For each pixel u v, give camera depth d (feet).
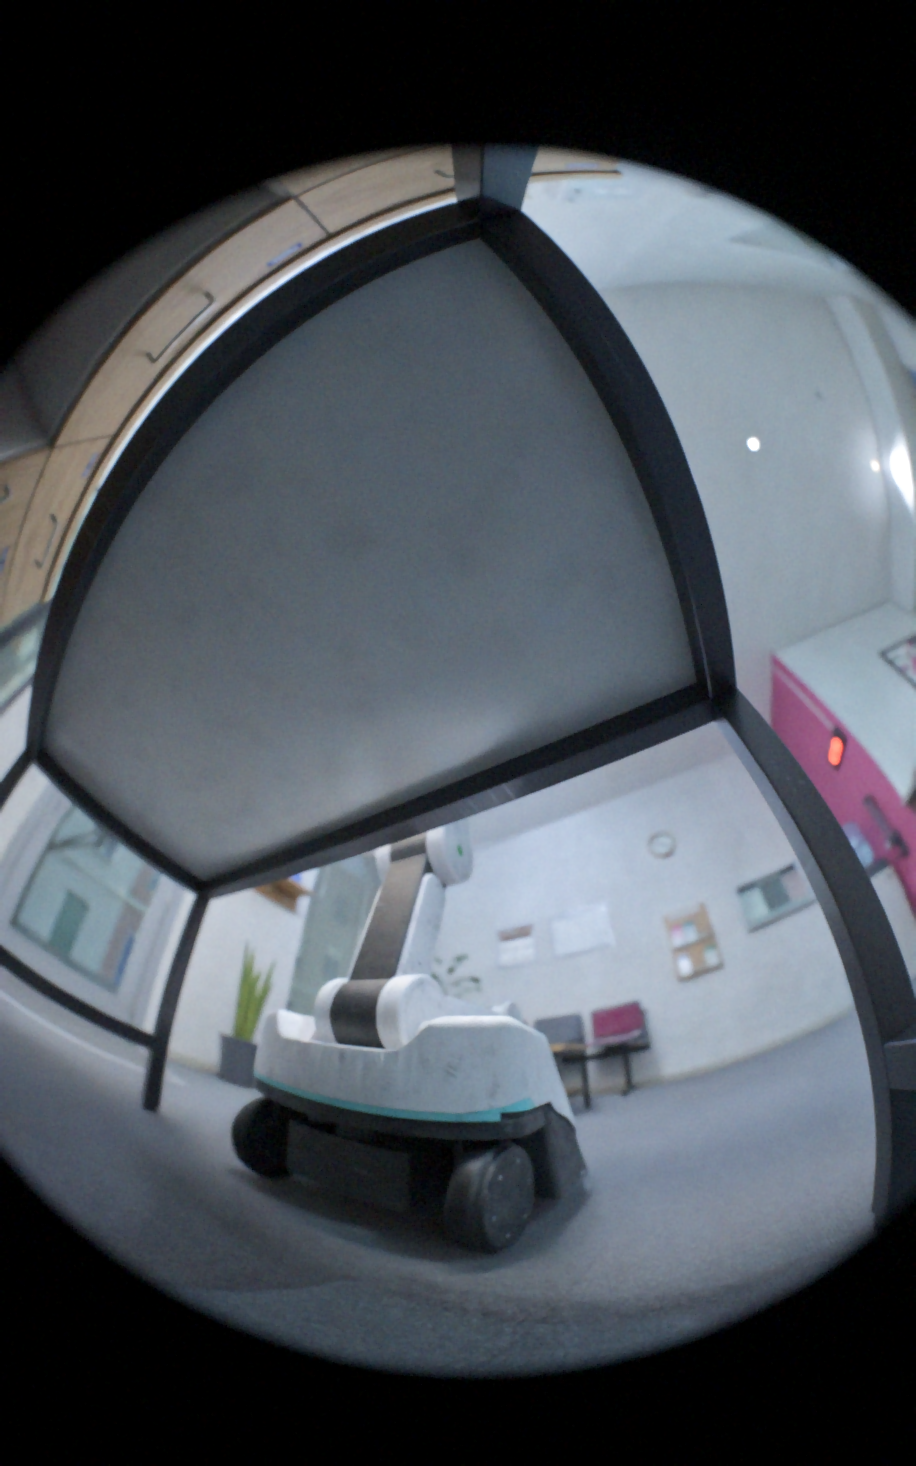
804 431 4.505
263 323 0.424
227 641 1.329
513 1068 1.233
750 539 7.049
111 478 0.638
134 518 0.875
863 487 4.919
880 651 6.671
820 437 4.433
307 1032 1.715
